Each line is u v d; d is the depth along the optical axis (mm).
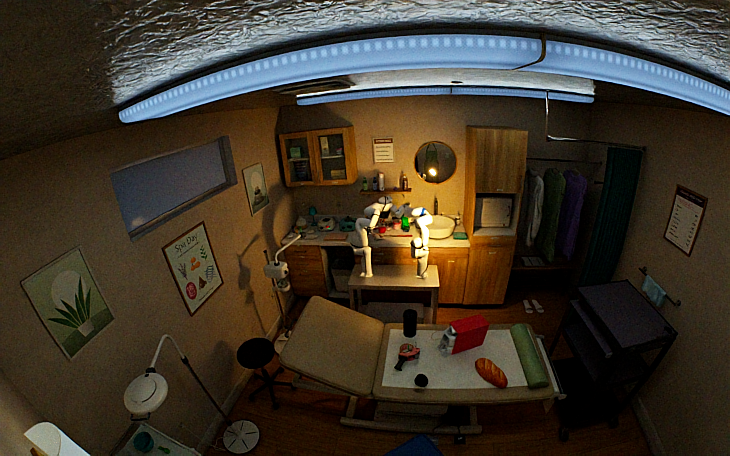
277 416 2002
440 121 2808
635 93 947
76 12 138
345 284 3383
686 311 1046
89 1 135
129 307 1254
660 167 1375
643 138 1541
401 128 2931
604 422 1371
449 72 1118
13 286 601
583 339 1573
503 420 1724
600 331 1288
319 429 1885
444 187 3097
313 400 2158
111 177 1232
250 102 1770
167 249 1578
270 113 2872
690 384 832
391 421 1847
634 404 1344
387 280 2620
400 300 3185
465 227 3008
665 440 854
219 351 2031
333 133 2811
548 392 1279
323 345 1748
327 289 3366
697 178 988
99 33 202
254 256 2650
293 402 2141
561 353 2175
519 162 2267
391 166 3131
